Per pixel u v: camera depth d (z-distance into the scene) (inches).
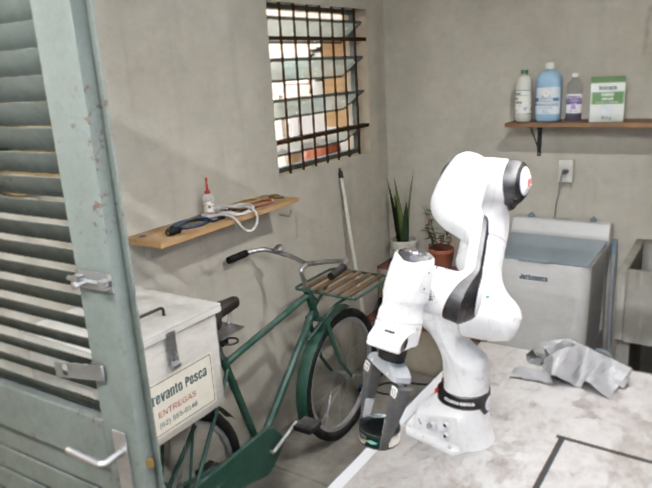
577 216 131.72
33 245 50.58
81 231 46.54
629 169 123.91
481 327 56.00
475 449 59.64
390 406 46.14
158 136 92.28
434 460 58.78
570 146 128.90
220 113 102.71
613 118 117.19
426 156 147.17
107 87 84.07
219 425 91.59
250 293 114.00
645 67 117.89
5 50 47.39
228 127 104.65
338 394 139.59
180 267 98.71
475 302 47.24
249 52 107.11
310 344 111.33
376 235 152.38
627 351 113.82
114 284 46.27
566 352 71.16
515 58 130.42
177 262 98.06
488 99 135.71
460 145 141.88
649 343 109.07
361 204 144.69
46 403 55.58
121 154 87.09
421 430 62.72
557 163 131.19
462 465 57.81
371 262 151.65
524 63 129.69
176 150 95.51
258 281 115.60
